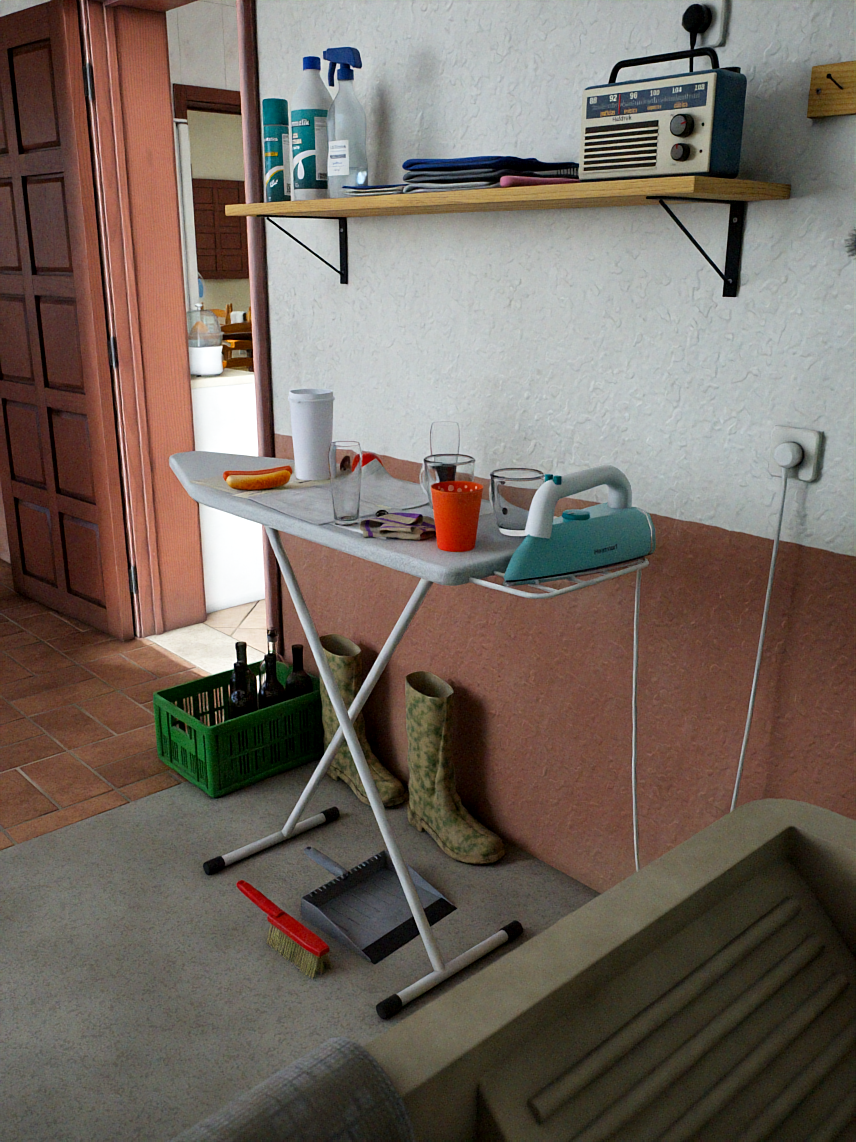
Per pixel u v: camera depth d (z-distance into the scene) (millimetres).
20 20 3159
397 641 1909
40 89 3173
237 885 2095
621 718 2043
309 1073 552
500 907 2140
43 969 1953
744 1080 697
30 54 3168
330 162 2080
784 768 1786
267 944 2022
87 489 3528
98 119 3128
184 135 4410
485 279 2076
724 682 1843
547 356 1995
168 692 2722
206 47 5038
